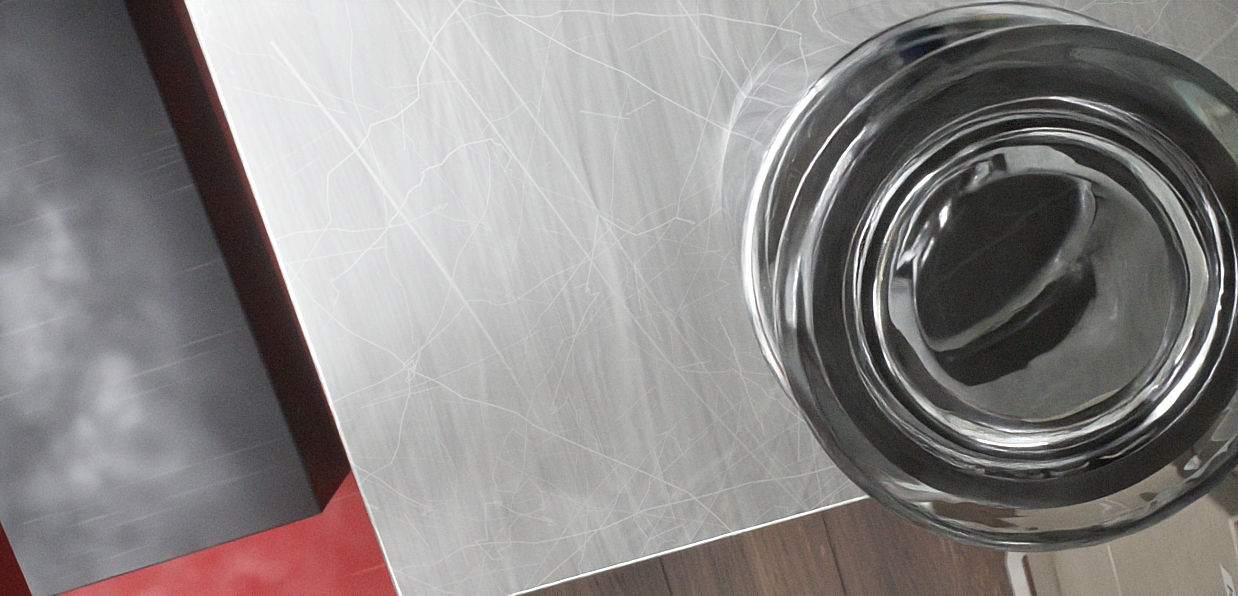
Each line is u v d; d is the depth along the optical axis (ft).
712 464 1.413
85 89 3.362
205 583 3.959
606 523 1.429
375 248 1.380
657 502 1.423
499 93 1.346
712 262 1.373
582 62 1.338
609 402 1.404
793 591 4.432
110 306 3.466
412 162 1.362
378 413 1.413
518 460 1.418
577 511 1.427
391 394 1.409
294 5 1.336
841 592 4.428
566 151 1.355
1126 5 1.313
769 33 1.328
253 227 3.706
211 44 1.345
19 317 3.478
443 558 1.441
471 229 1.373
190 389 3.502
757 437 1.406
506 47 1.338
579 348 1.394
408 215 1.372
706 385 1.397
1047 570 3.686
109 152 3.390
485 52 1.339
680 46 1.333
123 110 3.369
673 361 1.393
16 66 3.356
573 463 1.417
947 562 4.398
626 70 1.339
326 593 3.954
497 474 1.422
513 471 1.421
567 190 1.363
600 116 1.348
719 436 1.407
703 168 1.355
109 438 3.533
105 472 3.551
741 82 1.338
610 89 1.343
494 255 1.378
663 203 1.363
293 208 1.374
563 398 1.404
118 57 3.345
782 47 1.330
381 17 1.336
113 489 3.560
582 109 1.347
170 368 3.493
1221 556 1.999
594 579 4.444
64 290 3.461
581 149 1.355
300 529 3.919
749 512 1.422
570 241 1.373
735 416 1.403
